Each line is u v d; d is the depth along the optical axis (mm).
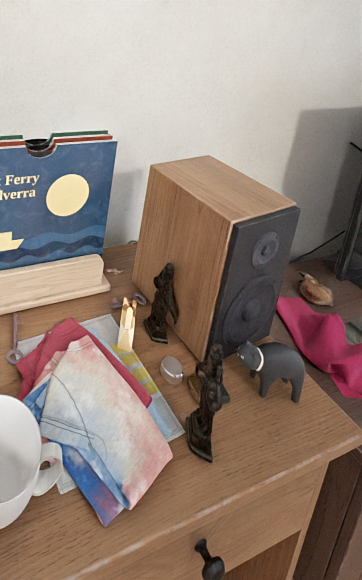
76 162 689
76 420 509
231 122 1035
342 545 709
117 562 407
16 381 575
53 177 680
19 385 569
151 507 447
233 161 1072
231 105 1020
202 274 620
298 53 1061
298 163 1169
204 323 617
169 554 488
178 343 661
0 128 811
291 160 1155
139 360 624
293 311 968
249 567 699
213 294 601
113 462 468
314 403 581
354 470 690
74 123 870
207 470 487
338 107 1173
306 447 522
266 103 1063
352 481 693
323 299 980
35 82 814
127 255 870
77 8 808
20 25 775
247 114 1048
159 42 897
